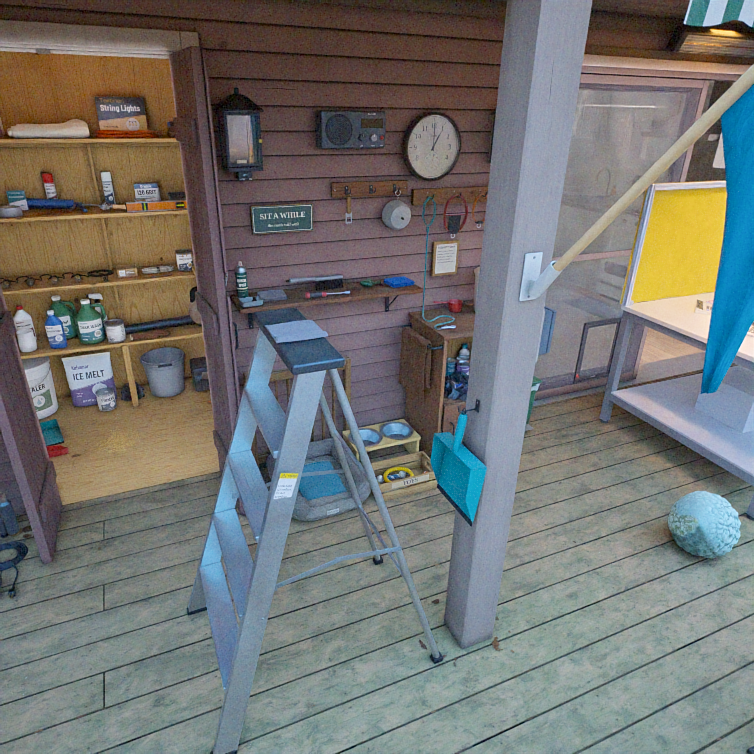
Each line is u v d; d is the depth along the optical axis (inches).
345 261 113.90
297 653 81.13
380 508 66.77
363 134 99.38
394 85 103.53
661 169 42.25
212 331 97.61
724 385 123.45
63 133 117.55
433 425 121.29
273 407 66.64
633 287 130.40
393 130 106.35
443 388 115.77
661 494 116.43
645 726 72.19
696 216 128.70
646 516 109.98
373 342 124.03
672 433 123.41
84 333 136.39
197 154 81.63
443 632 84.74
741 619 87.94
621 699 75.48
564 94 51.56
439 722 72.29
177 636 83.44
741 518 109.80
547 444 133.33
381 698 75.11
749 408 118.94
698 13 45.58
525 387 65.07
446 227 116.63
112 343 139.04
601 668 79.68
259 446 123.08
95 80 126.33
